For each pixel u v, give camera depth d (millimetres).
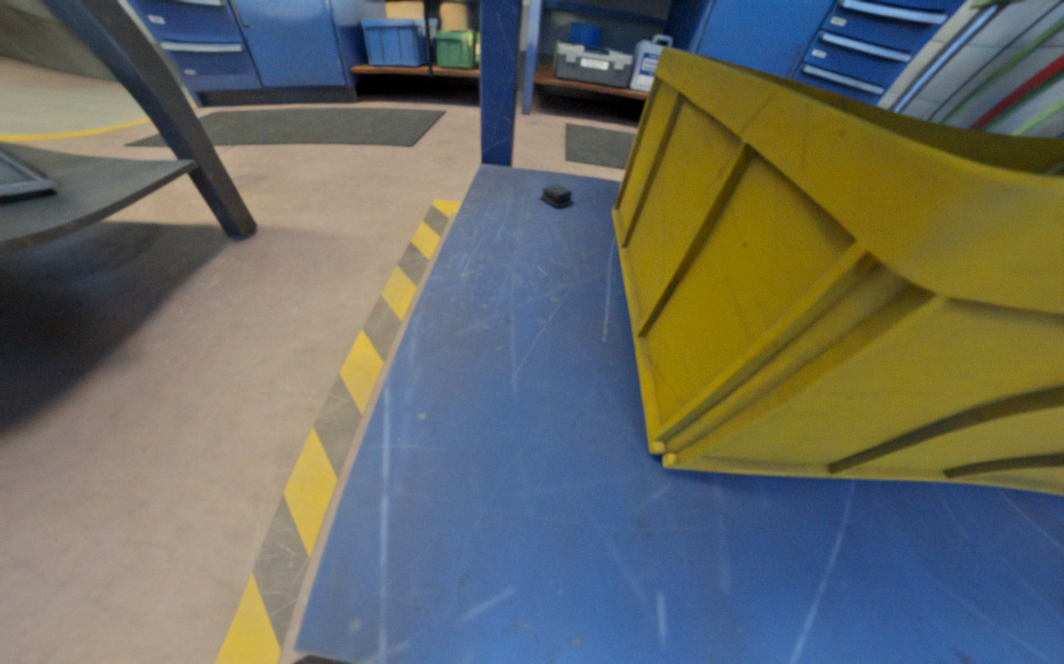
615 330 311
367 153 1073
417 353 270
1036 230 55
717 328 171
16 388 389
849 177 88
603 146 1325
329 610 149
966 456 185
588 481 214
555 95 2016
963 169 59
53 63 1850
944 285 69
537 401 251
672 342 225
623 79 1460
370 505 189
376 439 217
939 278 69
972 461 192
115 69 400
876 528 201
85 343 453
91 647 242
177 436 381
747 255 151
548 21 1684
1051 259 60
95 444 353
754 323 141
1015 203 54
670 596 171
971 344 95
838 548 191
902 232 71
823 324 104
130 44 390
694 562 184
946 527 203
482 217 426
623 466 223
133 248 637
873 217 79
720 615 165
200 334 499
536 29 1263
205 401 421
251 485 360
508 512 196
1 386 390
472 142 1217
